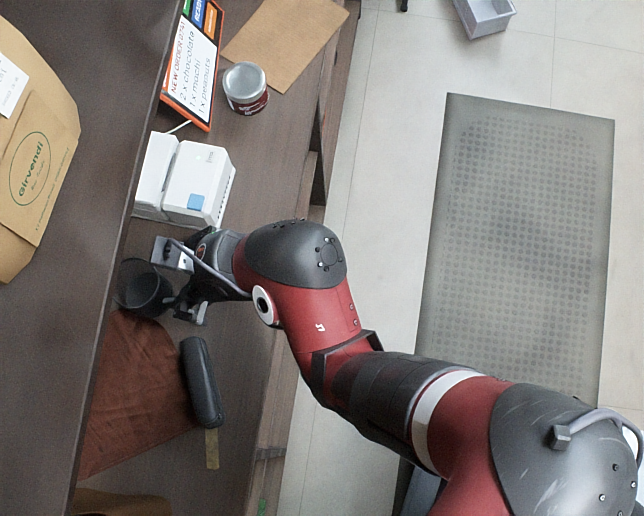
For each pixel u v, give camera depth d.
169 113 1.240
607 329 2.076
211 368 1.137
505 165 2.180
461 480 0.430
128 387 1.135
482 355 2.053
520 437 0.416
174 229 1.194
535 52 2.272
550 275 2.106
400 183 2.168
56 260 0.707
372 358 0.660
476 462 0.430
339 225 2.138
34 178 0.652
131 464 1.110
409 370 0.591
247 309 1.166
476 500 0.408
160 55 0.758
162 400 1.131
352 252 2.120
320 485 1.975
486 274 2.105
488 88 2.241
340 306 0.770
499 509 0.397
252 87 1.176
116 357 1.145
